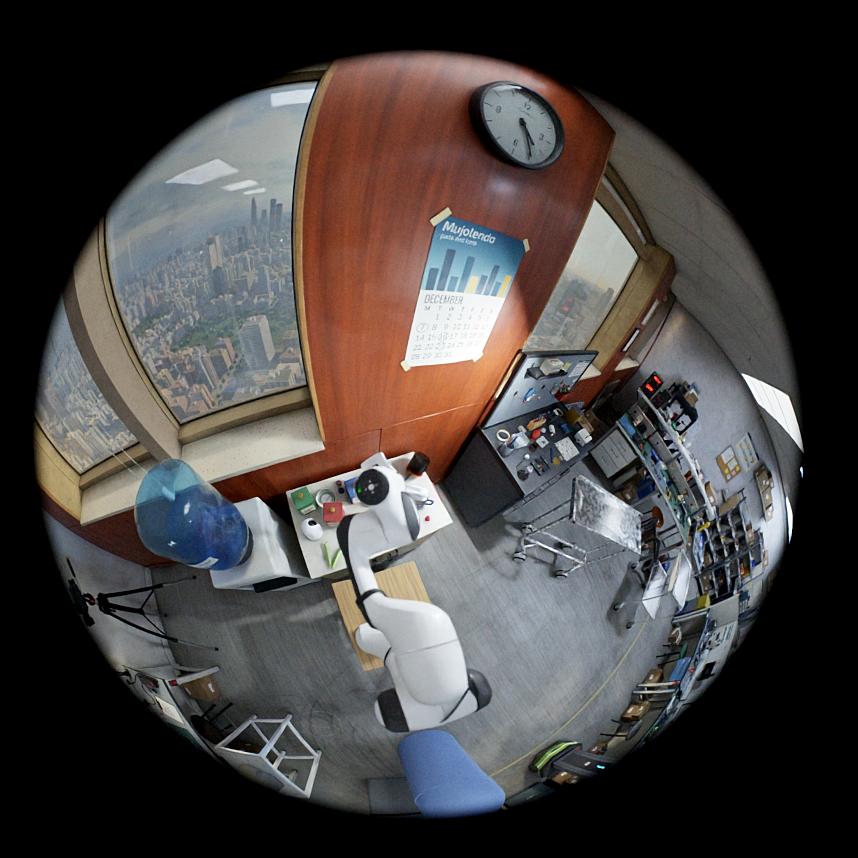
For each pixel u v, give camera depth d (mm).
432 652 241
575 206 396
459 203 361
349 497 967
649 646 1043
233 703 484
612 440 2152
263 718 502
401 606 314
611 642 1214
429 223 390
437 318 644
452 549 1739
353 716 765
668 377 2413
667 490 1592
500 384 1148
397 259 445
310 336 510
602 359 1821
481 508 1557
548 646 1268
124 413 329
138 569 709
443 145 218
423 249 445
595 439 2941
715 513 1449
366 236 369
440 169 274
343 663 1055
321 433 821
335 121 114
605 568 1763
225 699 474
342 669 1022
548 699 900
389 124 151
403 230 387
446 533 1812
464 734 717
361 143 179
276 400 870
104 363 194
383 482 421
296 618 1183
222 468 695
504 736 664
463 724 794
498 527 1915
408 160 241
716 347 1318
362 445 1019
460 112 132
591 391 2306
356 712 796
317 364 588
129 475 498
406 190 304
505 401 1207
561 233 493
